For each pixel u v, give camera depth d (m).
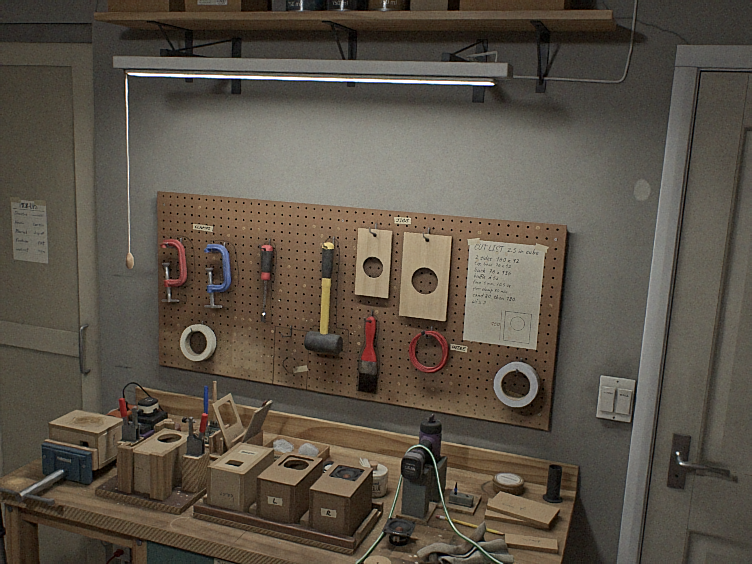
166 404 2.464
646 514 2.037
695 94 1.825
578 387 2.038
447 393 2.138
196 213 2.311
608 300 1.974
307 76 1.755
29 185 2.570
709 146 1.836
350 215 2.145
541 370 2.037
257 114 2.217
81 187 2.492
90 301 2.558
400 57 2.048
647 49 1.844
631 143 1.891
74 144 2.473
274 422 2.339
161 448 1.923
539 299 2.006
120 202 2.428
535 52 1.931
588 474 2.069
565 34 1.900
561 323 2.024
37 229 2.590
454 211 2.070
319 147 2.170
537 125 1.959
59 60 2.438
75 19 2.369
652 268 1.911
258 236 2.254
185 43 2.251
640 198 1.906
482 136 2.011
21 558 1.999
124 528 1.812
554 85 1.929
